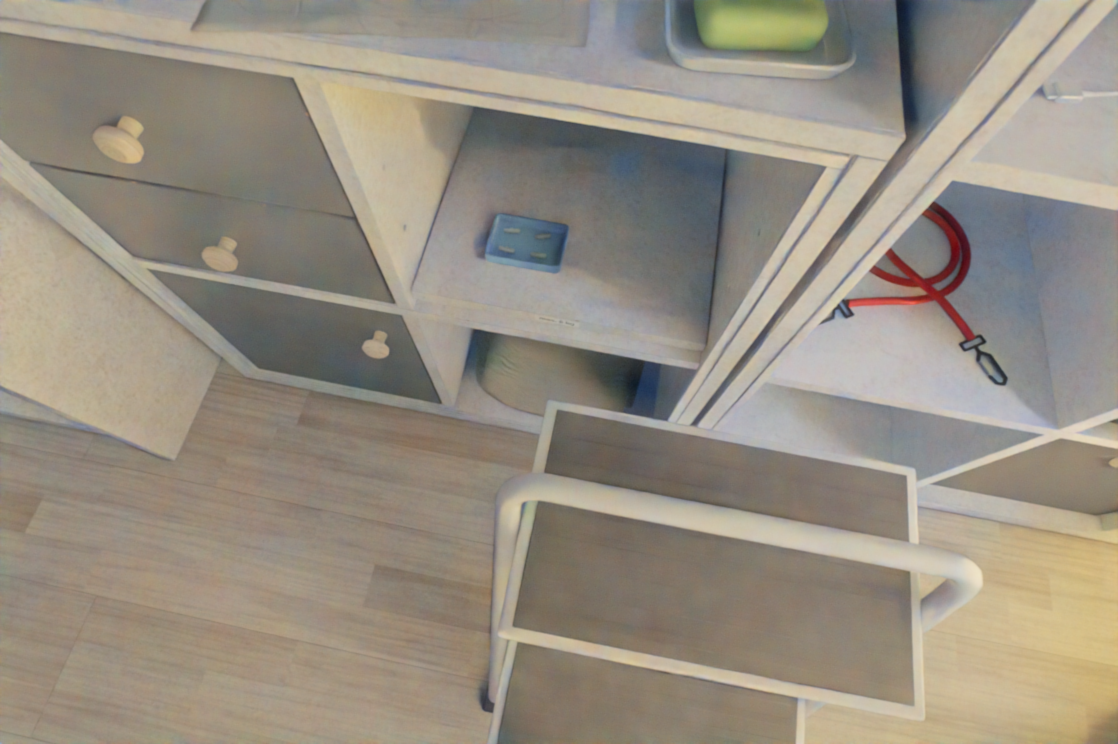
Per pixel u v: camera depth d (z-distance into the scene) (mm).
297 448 1008
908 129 357
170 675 866
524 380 960
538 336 687
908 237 752
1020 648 917
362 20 357
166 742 833
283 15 357
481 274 670
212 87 416
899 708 468
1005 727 873
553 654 684
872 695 469
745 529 450
